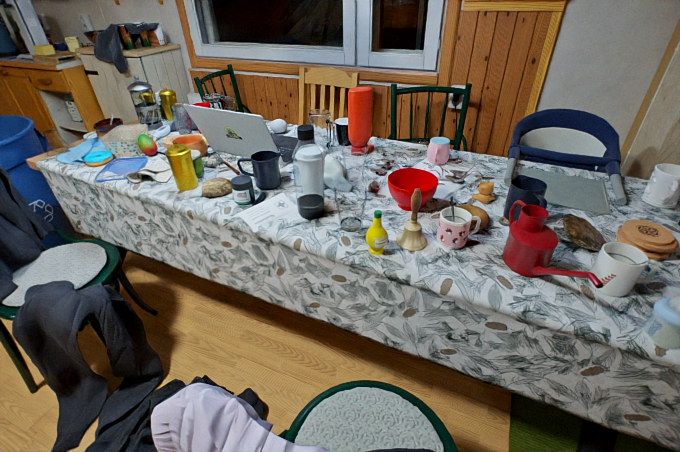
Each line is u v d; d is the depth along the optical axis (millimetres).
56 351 1249
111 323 1249
